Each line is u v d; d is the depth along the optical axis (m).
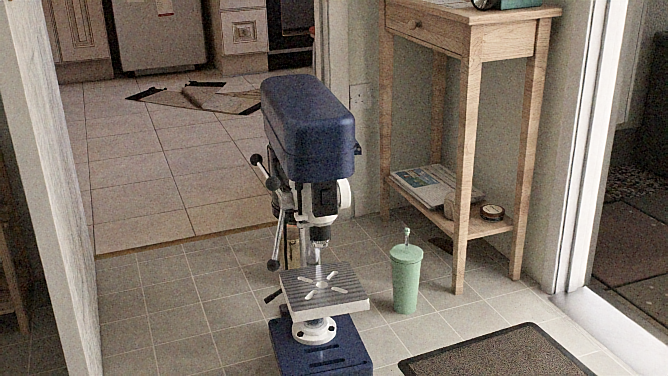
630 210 2.337
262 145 3.048
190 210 2.425
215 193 2.561
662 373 1.530
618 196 2.458
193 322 1.779
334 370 1.525
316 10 2.070
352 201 2.321
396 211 2.374
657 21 2.509
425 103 2.275
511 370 1.559
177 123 3.383
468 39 1.564
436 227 2.252
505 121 1.938
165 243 2.189
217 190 2.587
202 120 3.419
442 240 2.135
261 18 4.118
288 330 1.671
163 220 2.355
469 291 1.884
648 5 2.464
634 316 1.740
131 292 1.924
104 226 2.322
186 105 3.661
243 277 1.985
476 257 2.060
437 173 2.173
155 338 1.718
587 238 1.808
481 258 2.053
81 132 3.288
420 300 1.849
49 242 1.111
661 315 1.757
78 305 1.257
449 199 1.886
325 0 2.011
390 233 2.221
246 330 1.740
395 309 1.798
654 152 2.591
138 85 4.111
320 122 1.244
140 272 2.027
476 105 1.636
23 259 1.916
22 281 1.827
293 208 1.418
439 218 1.923
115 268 2.053
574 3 1.581
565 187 1.715
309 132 1.239
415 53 2.186
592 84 1.605
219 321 1.780
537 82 1.676
